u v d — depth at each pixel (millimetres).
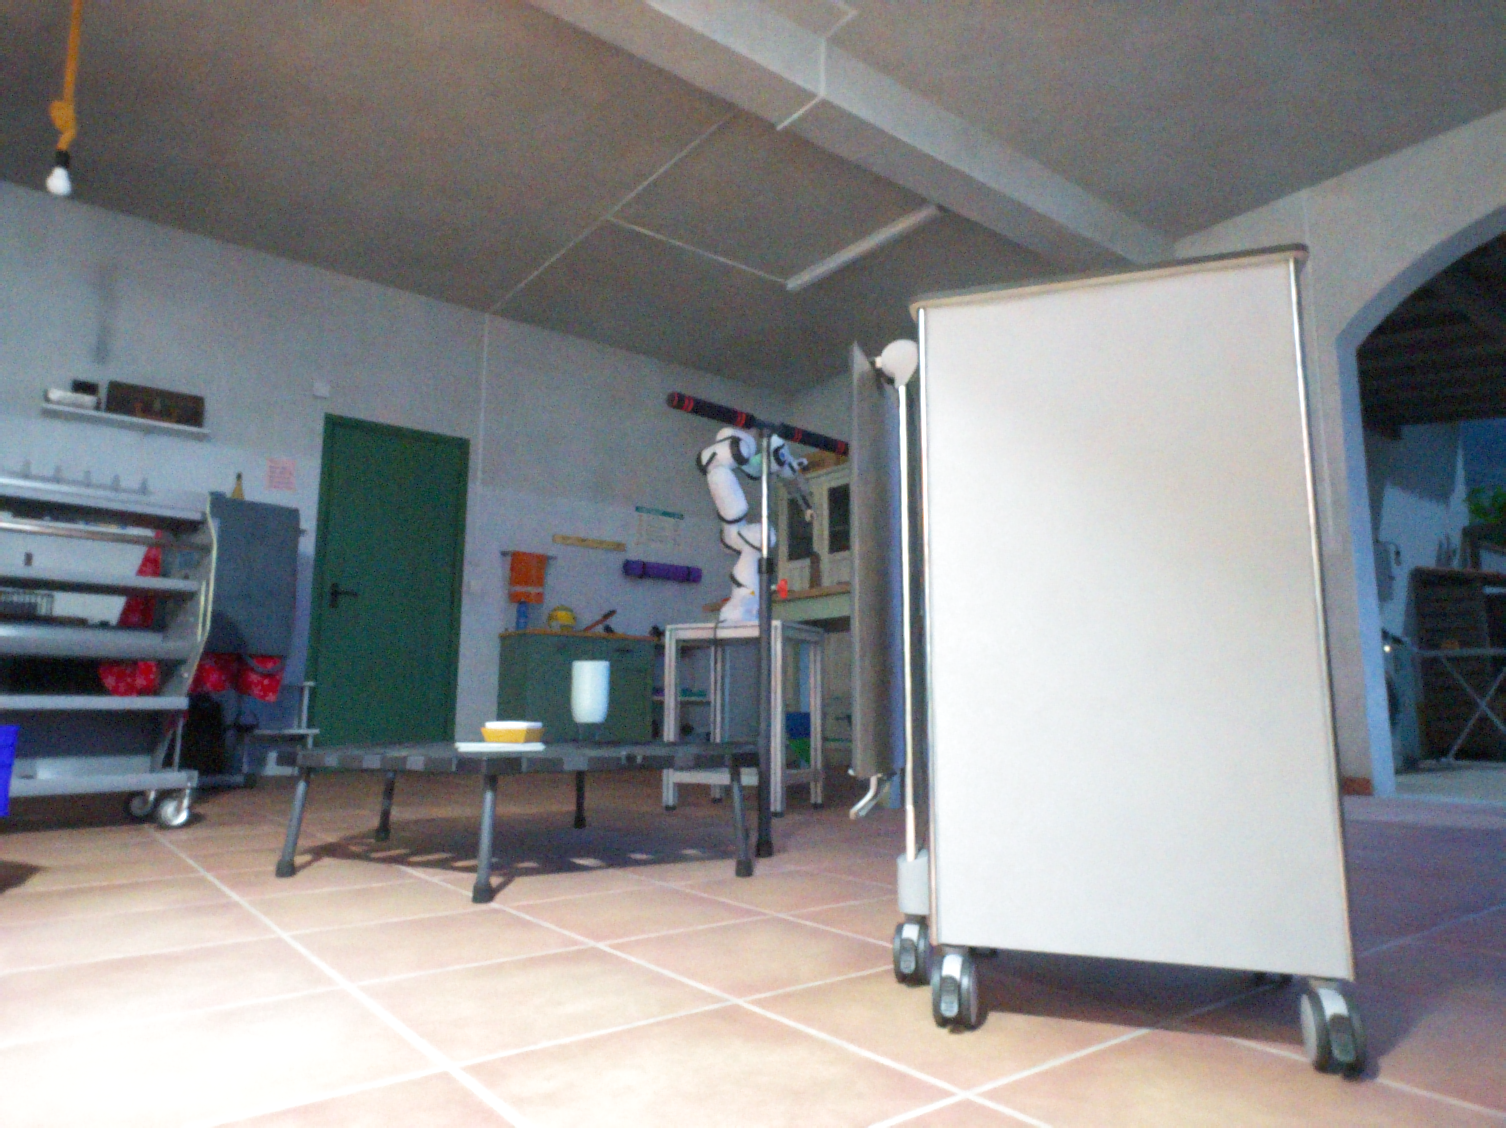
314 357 5630
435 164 4619
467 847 2494
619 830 2854
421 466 5947
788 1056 996
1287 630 1040
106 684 4148
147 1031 1073
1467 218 4251
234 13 3645
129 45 3830
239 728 4538
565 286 5923
